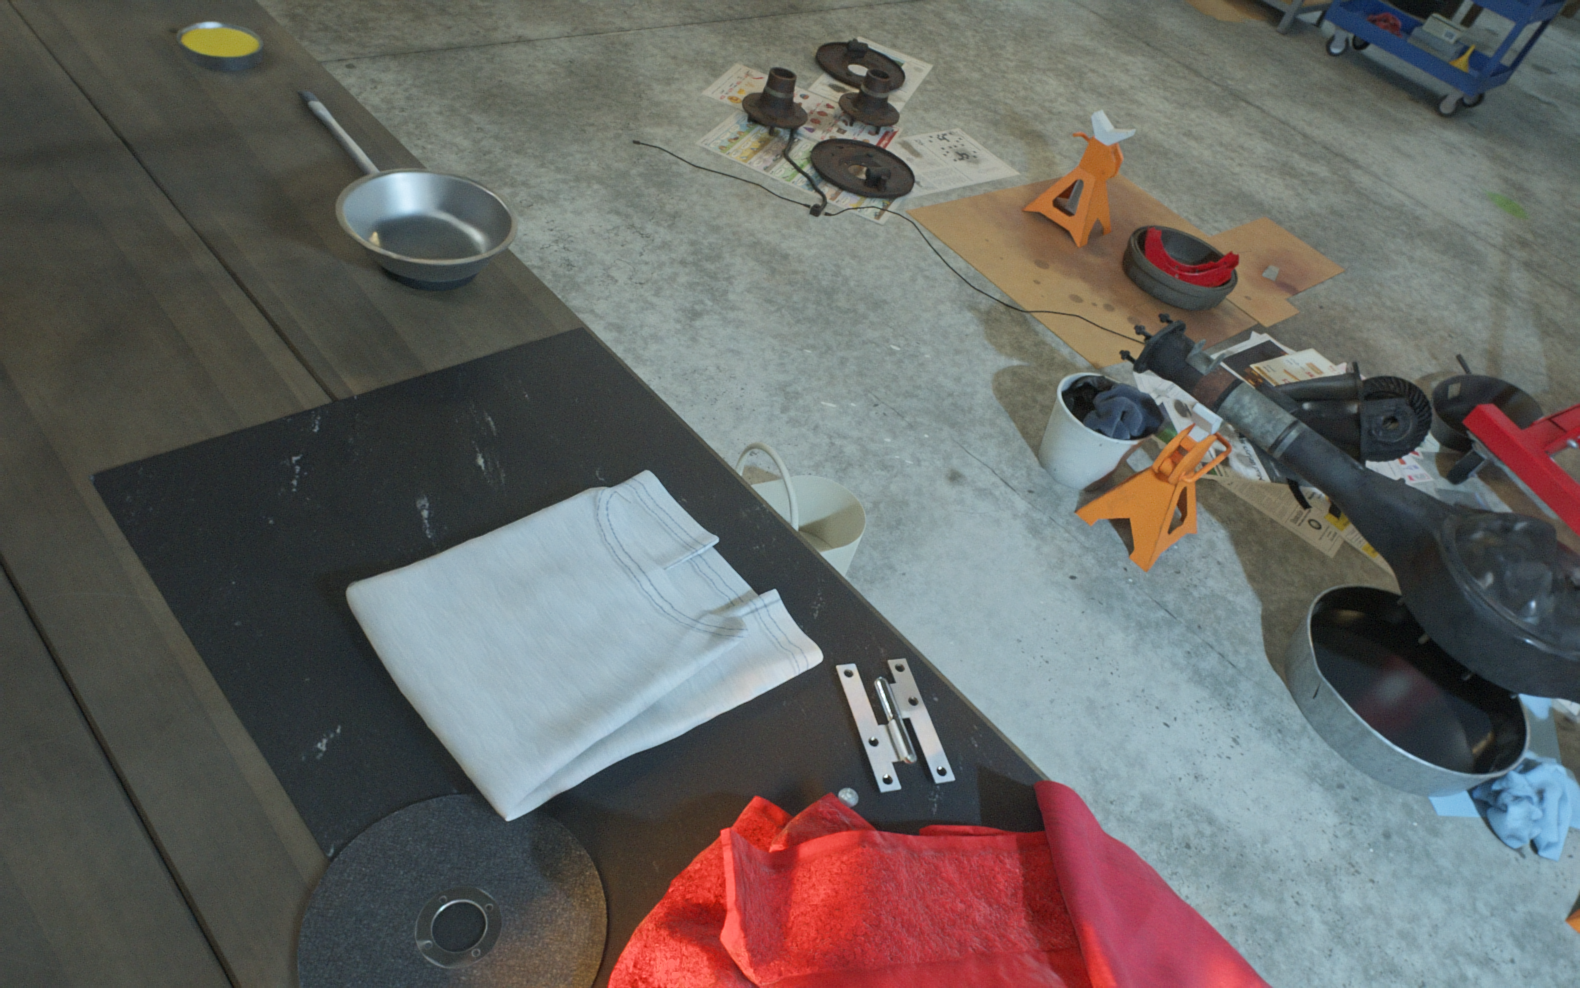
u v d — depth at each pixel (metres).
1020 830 0.543
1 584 0.500
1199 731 1.796
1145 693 1.826
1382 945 1.587
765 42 3.371
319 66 0.899
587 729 0.504
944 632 1.810
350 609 0.537
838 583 0.632
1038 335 2.554
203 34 0.871
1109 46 4.181
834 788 0.534
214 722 0.479
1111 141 2.798
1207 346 2.711
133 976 0.402
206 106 0.816
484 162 2.478
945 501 2.047
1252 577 2.116
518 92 2.750
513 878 0.461
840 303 2.438
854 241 2.648
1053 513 2.103
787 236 2.585
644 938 0.441
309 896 0.438
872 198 2.820
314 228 0.745
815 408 2.148
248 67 0.868
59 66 0.804
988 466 2.155
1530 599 1.544
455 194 0.762
